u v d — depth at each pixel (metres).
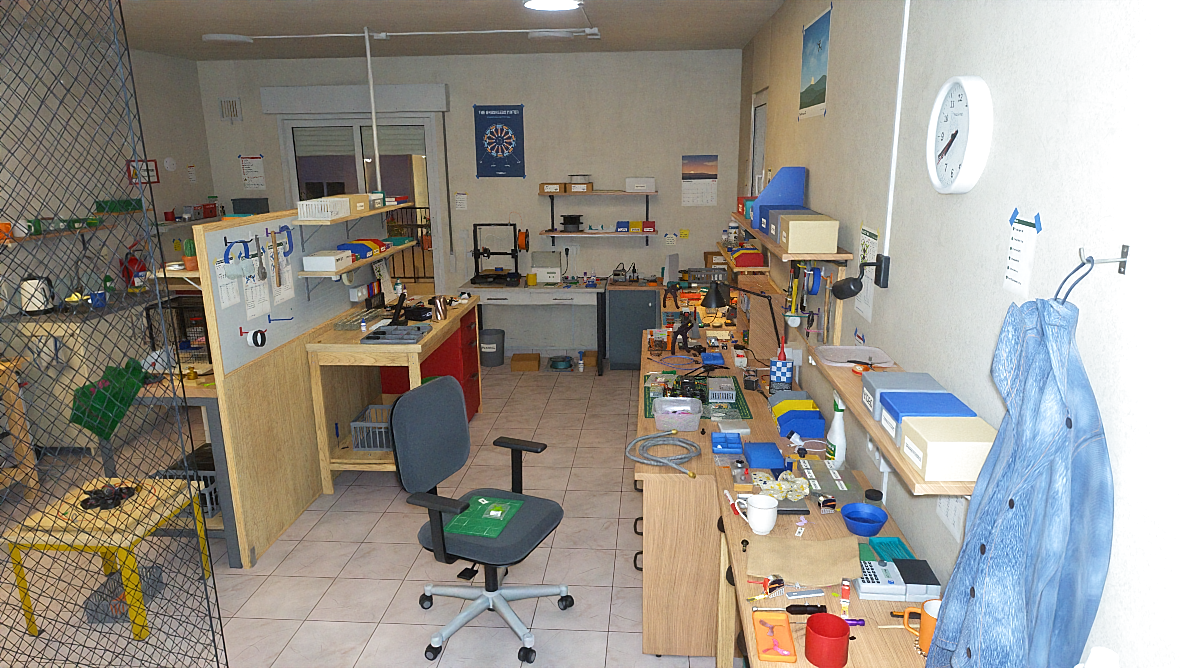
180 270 3.099
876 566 1.806
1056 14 1.318
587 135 6.275
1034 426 1.179
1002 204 1.516
